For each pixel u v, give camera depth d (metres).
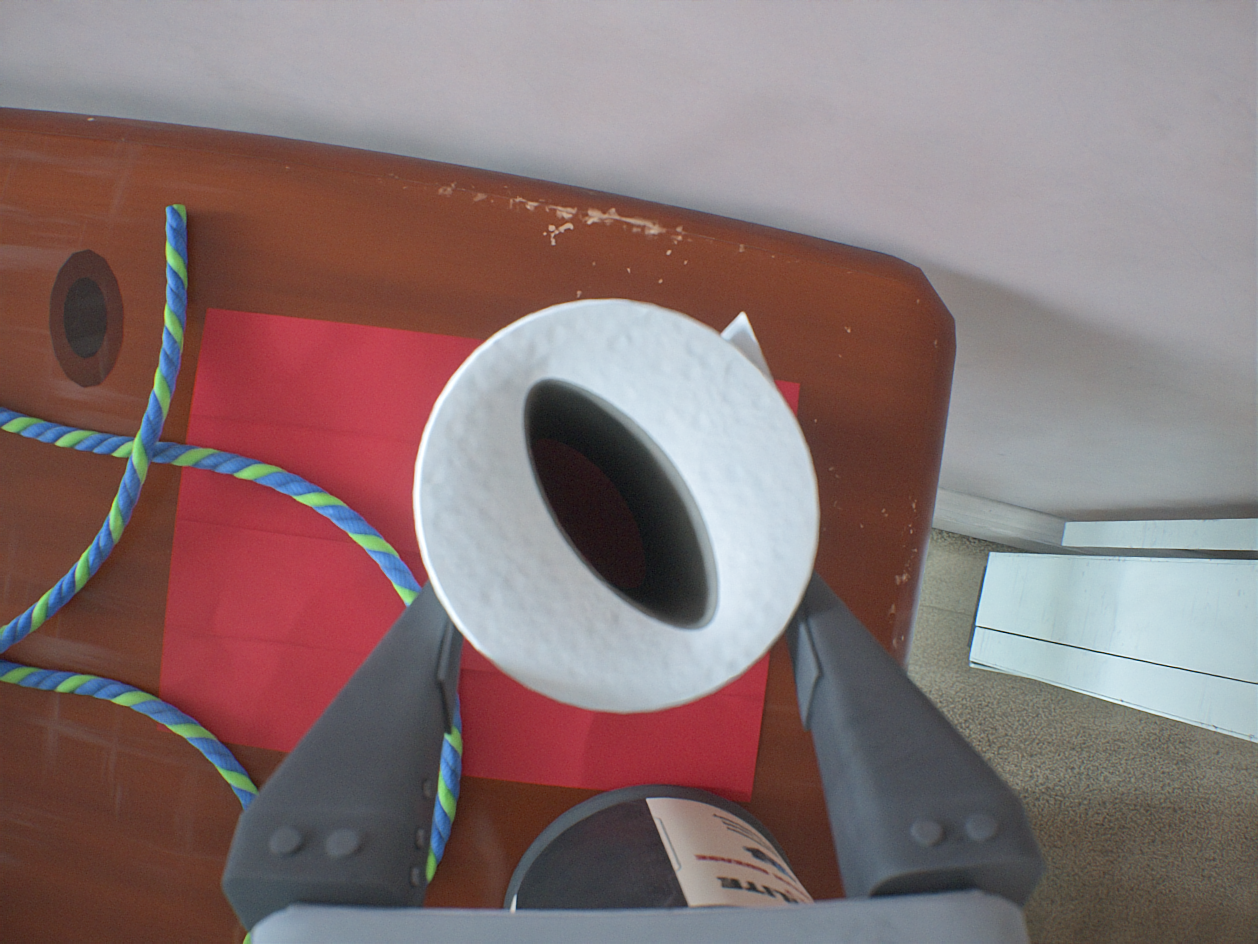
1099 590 0.753
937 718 0.145
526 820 0.264
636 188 0.305
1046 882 1.038
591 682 0.163
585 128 0.266
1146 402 0.406
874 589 0.278
